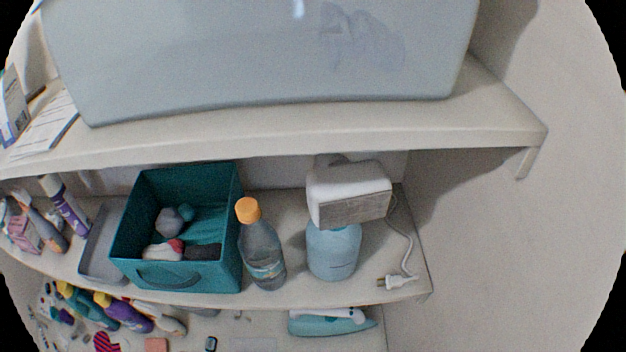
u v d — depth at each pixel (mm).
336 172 307
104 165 194
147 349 703
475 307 311
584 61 119
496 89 232
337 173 306
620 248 76
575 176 154
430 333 453
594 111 121
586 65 118
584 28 101
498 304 258
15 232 413
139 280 436
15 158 190
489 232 296
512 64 226
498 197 278
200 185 581
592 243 124
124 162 194
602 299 83
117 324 753
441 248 438
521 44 203
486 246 301
